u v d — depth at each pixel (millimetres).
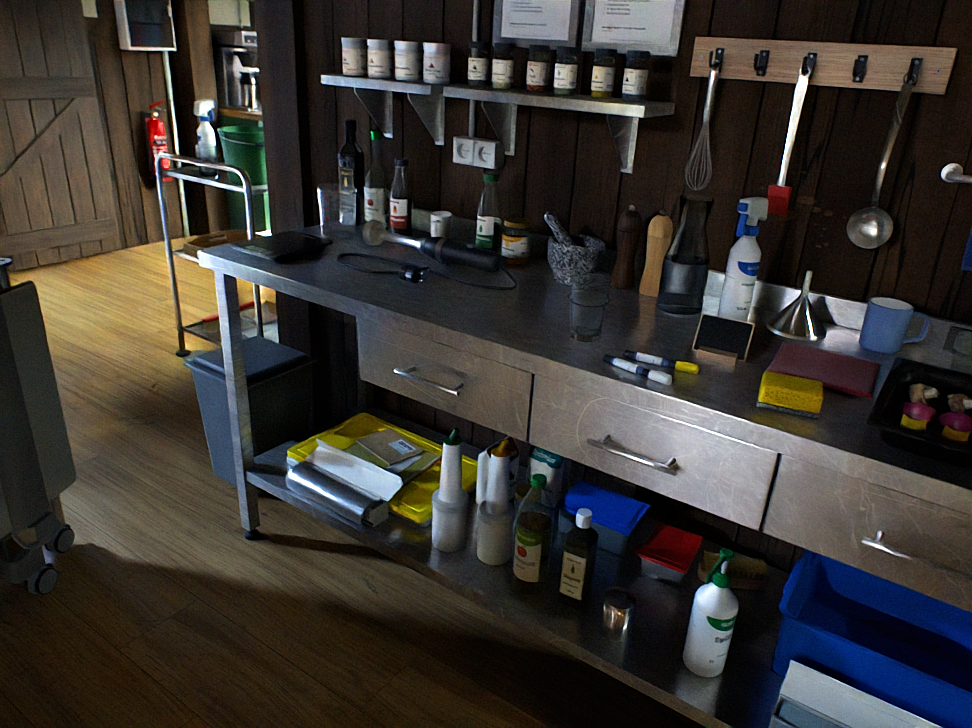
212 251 1865
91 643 1823
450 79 2000
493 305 1594
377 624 1931
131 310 3936
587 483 1988
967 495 1004
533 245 1970
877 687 1393
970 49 1341
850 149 1501
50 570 1965
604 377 1281
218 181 2709
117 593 1986
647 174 1763
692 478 1257
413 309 1544
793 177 1579
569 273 1736
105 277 4418
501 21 1849
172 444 2704
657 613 1668
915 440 1065
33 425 1809
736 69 1560
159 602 1964
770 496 1206
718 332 1385
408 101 2103
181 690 1708
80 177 4577
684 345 1434
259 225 5245
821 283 1614
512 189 1996
